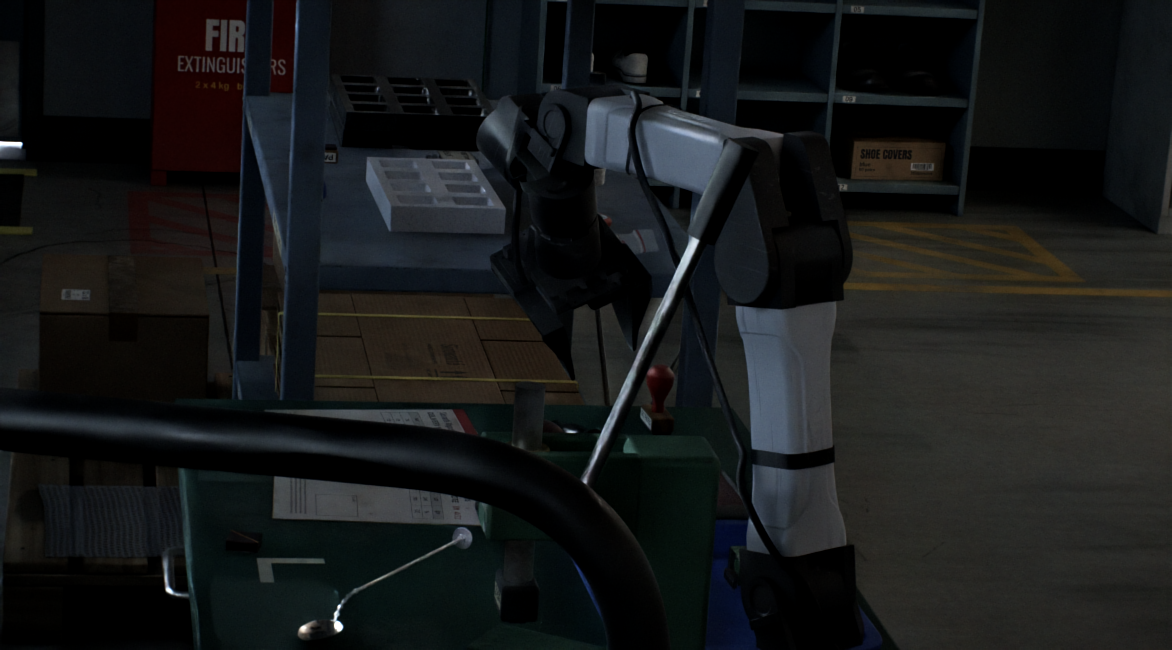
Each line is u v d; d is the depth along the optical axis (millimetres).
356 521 2718
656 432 3041
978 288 6832
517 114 2466
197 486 2786
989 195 7820
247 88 4003
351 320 3937
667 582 2136
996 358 6256
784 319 2230
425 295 4494
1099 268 7107
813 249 2241
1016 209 7678
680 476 2115
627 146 2355
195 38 7178
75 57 7383
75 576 4338
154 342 4878
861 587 4835
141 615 4497
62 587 4340
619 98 2384
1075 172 7909
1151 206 7551
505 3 7525
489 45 7548
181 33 7169
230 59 7207
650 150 2336
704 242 2035
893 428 5712
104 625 4447
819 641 2291
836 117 7736
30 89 7382
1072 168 7904
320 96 3093
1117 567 5017
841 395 5907
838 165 7623
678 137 2307
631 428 3058
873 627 2464
